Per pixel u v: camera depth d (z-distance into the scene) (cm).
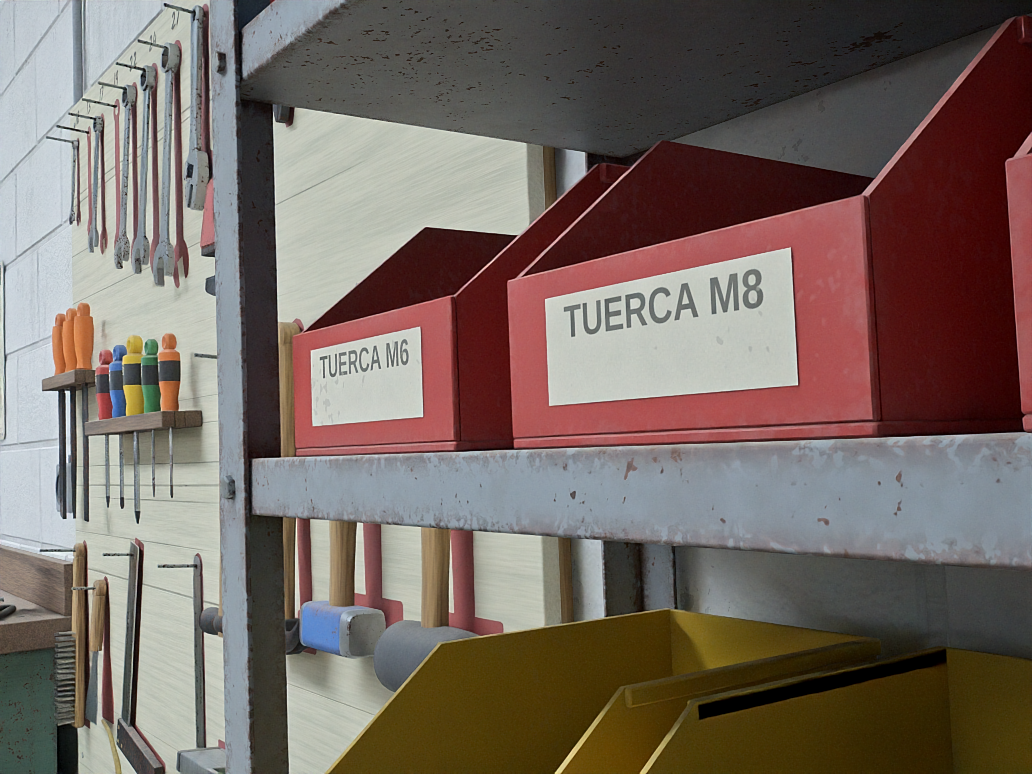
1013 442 22.7
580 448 34.5
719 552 70.1
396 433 46.3
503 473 37.6
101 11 187.1
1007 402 30.6
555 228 46.0
